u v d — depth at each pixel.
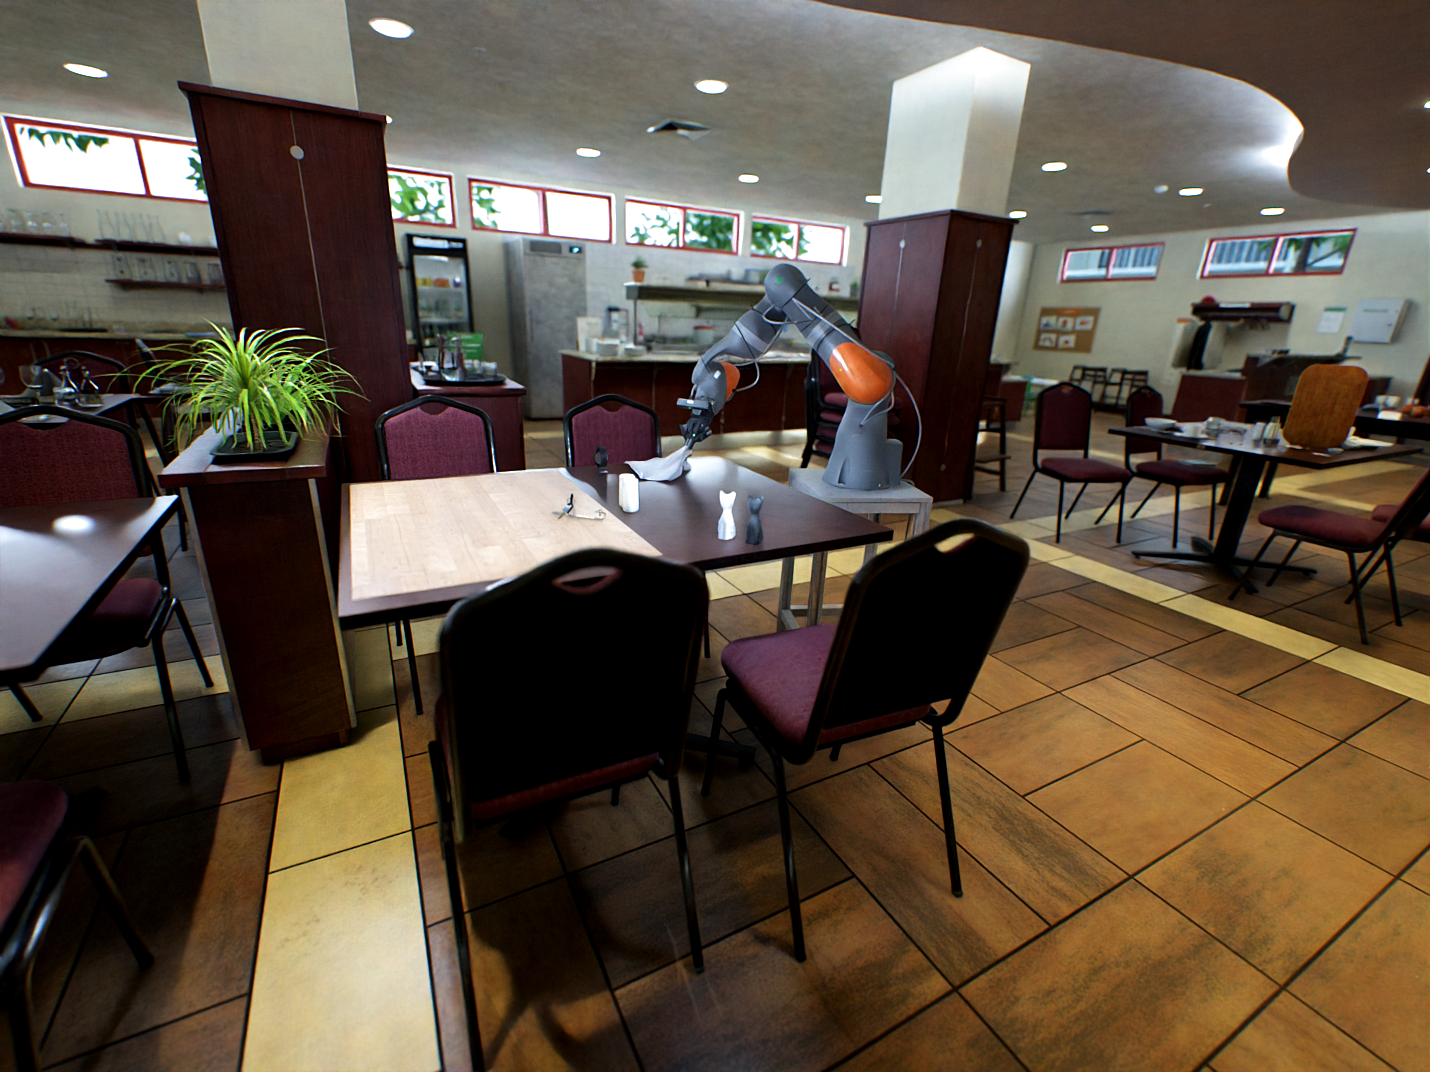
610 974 1.270
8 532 1.363
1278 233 8.757
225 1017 1.165
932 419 4.370
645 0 3.289
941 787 1.481
